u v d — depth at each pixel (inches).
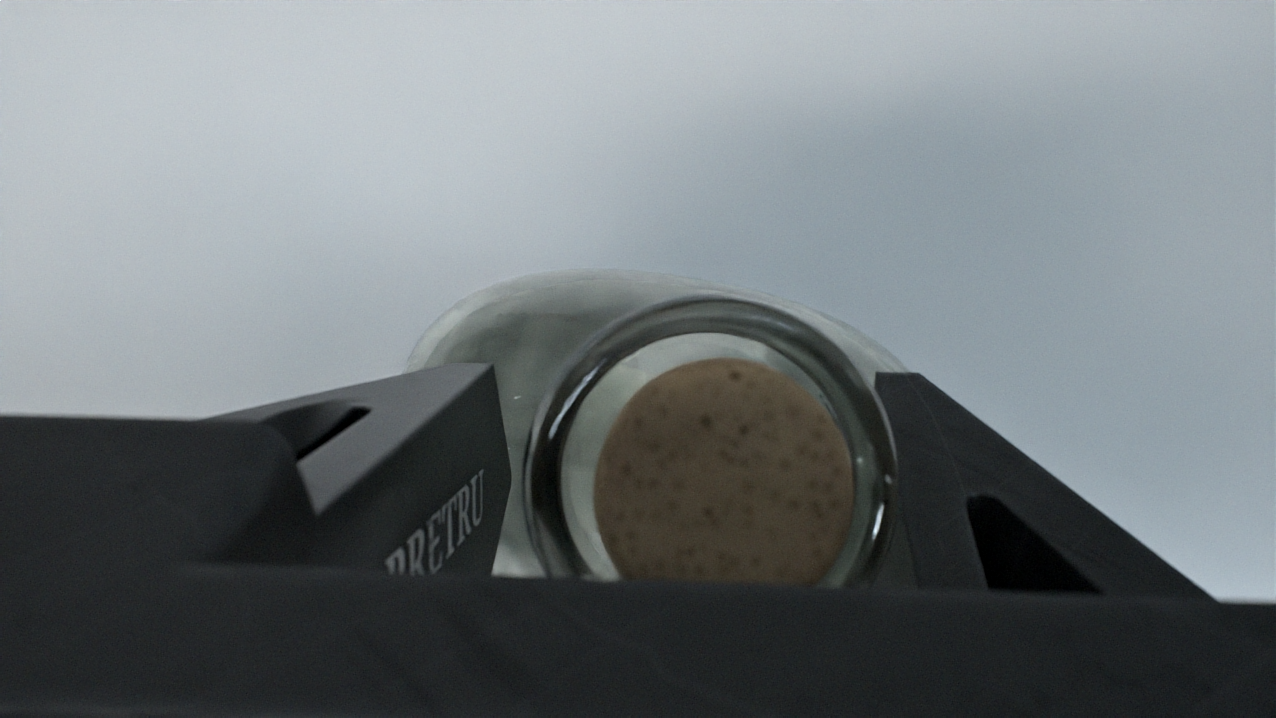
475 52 9.52
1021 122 9.72
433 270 9.37
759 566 2.49
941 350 9.55
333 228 9.36
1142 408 9.60
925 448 3.29
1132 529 9.53
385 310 9.33
